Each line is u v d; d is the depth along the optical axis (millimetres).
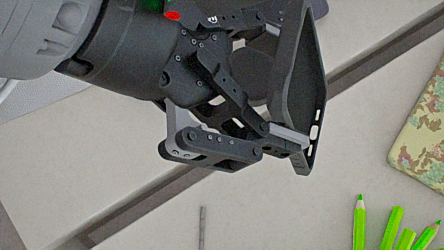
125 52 336
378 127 618
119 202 599
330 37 651
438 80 624
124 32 331
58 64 354
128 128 617
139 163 605
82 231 622
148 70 348
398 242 527
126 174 602
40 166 604
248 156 380
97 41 327
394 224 574
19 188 597
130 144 612
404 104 626
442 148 600
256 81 623
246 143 383
